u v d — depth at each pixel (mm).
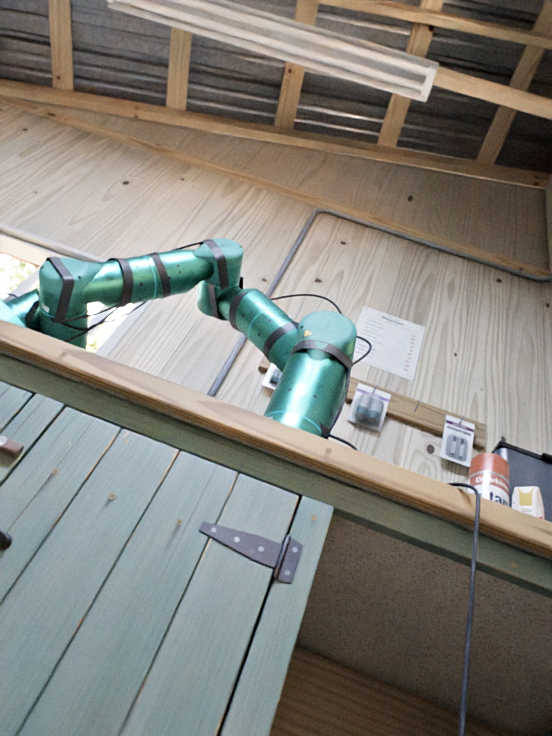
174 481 804
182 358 1737
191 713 611
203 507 783
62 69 2758
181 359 1734
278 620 695
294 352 1198
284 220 2392
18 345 889
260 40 2143
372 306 2083
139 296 1368
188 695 622
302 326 1222
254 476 834
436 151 3052
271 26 2104
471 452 1632
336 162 2860
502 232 2647
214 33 2195
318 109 2910
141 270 1356
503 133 2972
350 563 968
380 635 1073
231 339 1833
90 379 878
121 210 2236
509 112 2903
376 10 2525
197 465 829
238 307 1435
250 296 1437
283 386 1118
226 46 2716
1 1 2591
